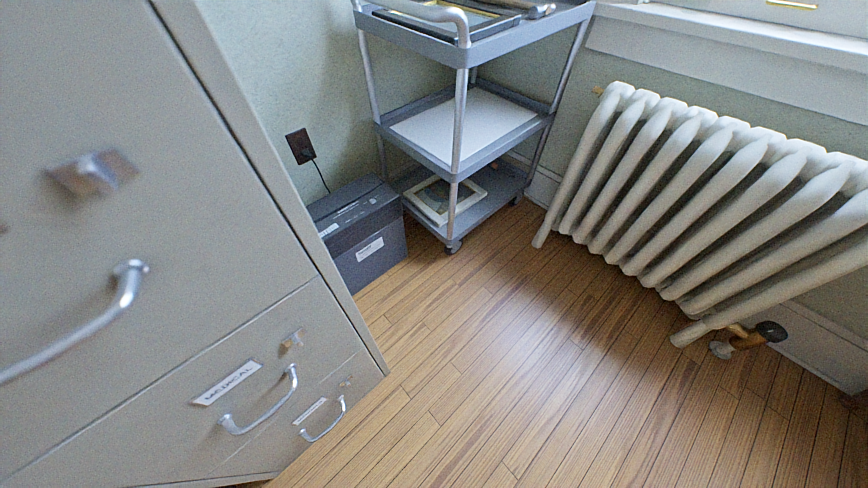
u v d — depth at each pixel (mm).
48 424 252
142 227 213
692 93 779
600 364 924
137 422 321
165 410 339
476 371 916
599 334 985
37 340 210
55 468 284
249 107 214
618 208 858
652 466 762
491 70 1206
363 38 778
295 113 846
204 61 182
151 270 235
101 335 239
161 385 313
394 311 1048
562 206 1091
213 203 237
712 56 702
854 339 794
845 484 735
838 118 625
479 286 1108
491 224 1307
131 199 198
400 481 750
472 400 865
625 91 736
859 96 581
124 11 150
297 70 782
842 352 825
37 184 165
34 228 174
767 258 656
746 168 605
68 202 178
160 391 317
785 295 662
